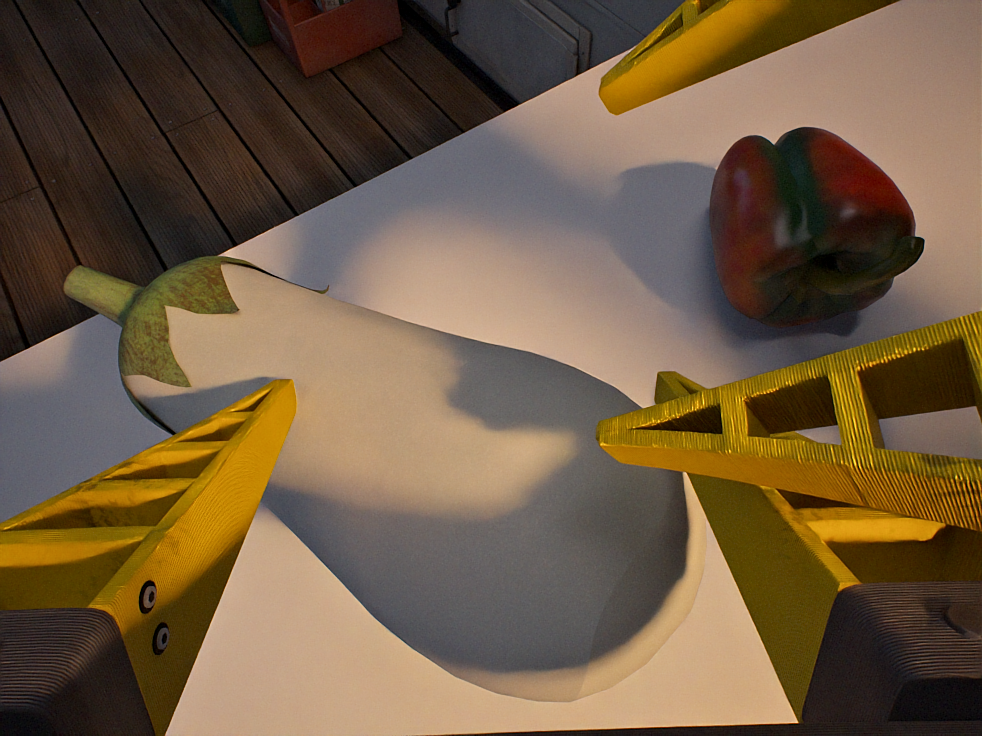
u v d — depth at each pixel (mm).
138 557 78
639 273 330
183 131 1592
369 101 1617
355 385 139
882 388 77
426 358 143
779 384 79
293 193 1472
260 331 152
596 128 384
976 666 62
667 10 1021
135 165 1539
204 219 1444
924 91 385
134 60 1740
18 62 1753
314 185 1481
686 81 131
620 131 381
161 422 167
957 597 70
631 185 360
